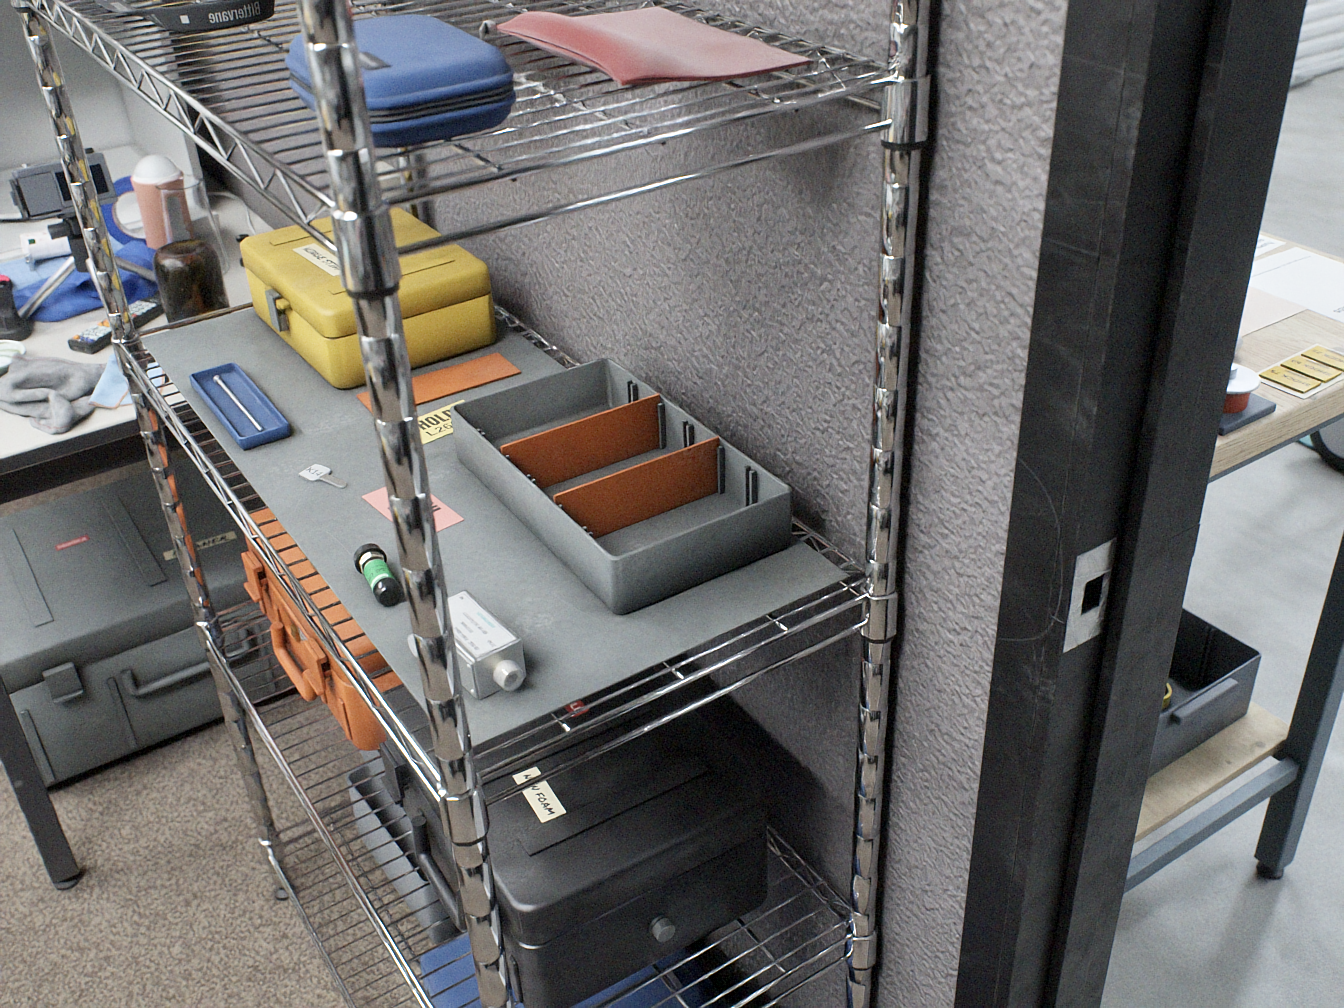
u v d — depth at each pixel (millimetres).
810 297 1031
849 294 988
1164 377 818
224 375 1399
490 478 1173
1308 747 1802
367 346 703
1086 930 1108
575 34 855
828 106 937
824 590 1155
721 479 1154
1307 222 4048
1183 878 1955
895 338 922
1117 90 721
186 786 2200
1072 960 1119
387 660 996
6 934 1956
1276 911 1899
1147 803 1747
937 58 833
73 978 1885
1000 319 862
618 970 1207
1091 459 831
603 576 1022
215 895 2002
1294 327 1450
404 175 1603
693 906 1224
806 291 1033
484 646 946
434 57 746
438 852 1314
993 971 1117
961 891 1128
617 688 1344
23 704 2084
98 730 2177
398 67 731
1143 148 728
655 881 1178
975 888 1099
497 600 1053
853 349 1006
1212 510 2760
